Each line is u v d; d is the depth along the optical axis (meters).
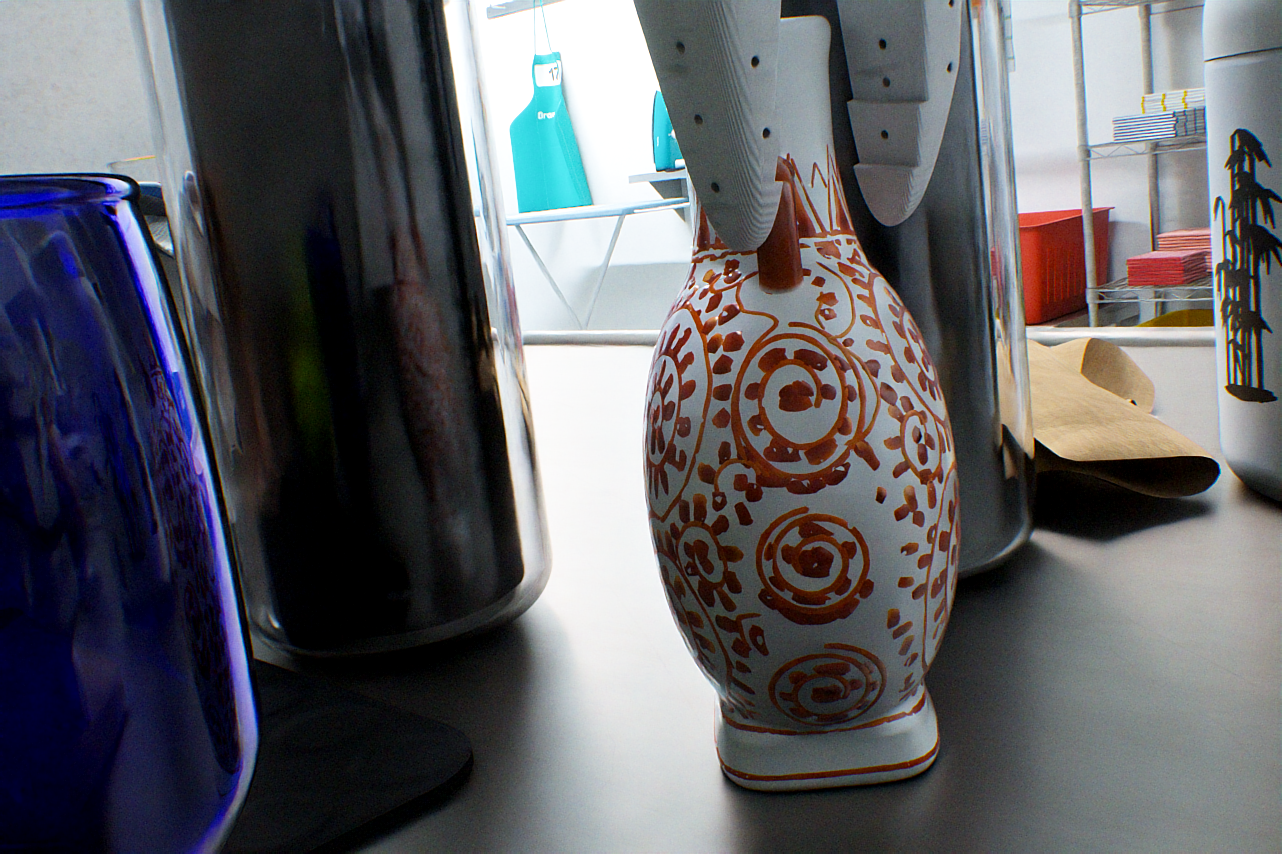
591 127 5.268
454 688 0.269
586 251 5.438
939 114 0.213
